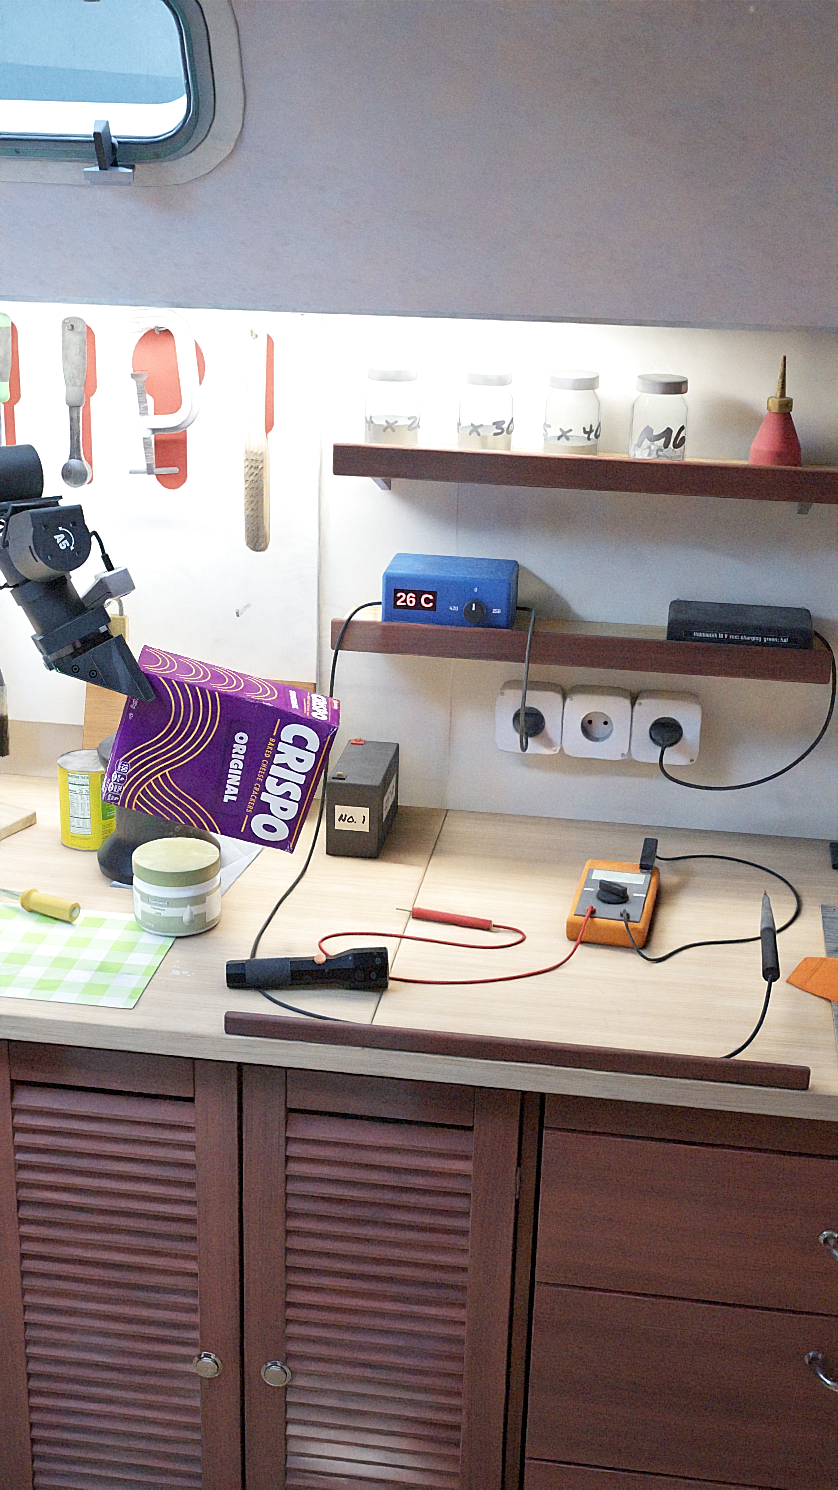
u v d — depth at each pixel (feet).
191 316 7.204
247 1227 6.321
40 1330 6.624
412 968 6.446
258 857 7.292
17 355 7.359
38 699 7.858
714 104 5.669
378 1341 6.410
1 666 7.832
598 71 5.623
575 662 7.020
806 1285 6.064
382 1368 6.467
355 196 6.040
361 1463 6.598
